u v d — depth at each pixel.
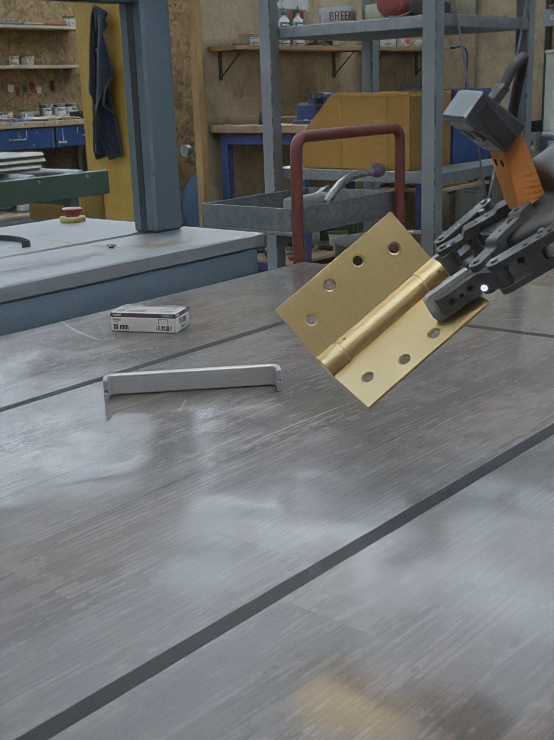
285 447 0.939
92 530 0.775
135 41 1.958
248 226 2.215
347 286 0.736
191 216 5.836
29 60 7.896
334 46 5.700
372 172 2.360
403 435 0.959
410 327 0.719
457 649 0.595
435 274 0.730
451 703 0.543
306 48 5.512
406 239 0.740
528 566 0.693
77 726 0.535
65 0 1.825
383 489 0.833
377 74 3.104
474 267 0.692
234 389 1.126
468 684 0.560
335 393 1.098
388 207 2.406
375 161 2.628
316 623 0.629
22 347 1.350
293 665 0.584
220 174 5.426
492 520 0.767
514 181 0.705
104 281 1.715
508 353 1.233
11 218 7.434
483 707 0.539
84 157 8.638
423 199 2.507
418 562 0.704
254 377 1.131
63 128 7.644
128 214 6.139
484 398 1.062
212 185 5.391
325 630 0.621
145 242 1.932
